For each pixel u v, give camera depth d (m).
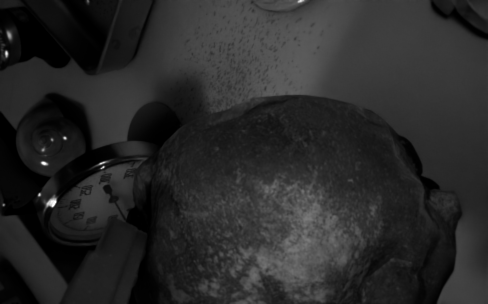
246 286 0.104
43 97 0.352
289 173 0.105
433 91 0.176
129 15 0.240
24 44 0.289
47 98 0.337
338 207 0.104
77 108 0.328
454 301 0.198
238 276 0.104
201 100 0.252
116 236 0.116
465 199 0.181
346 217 0.105
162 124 0.277
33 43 0.294
